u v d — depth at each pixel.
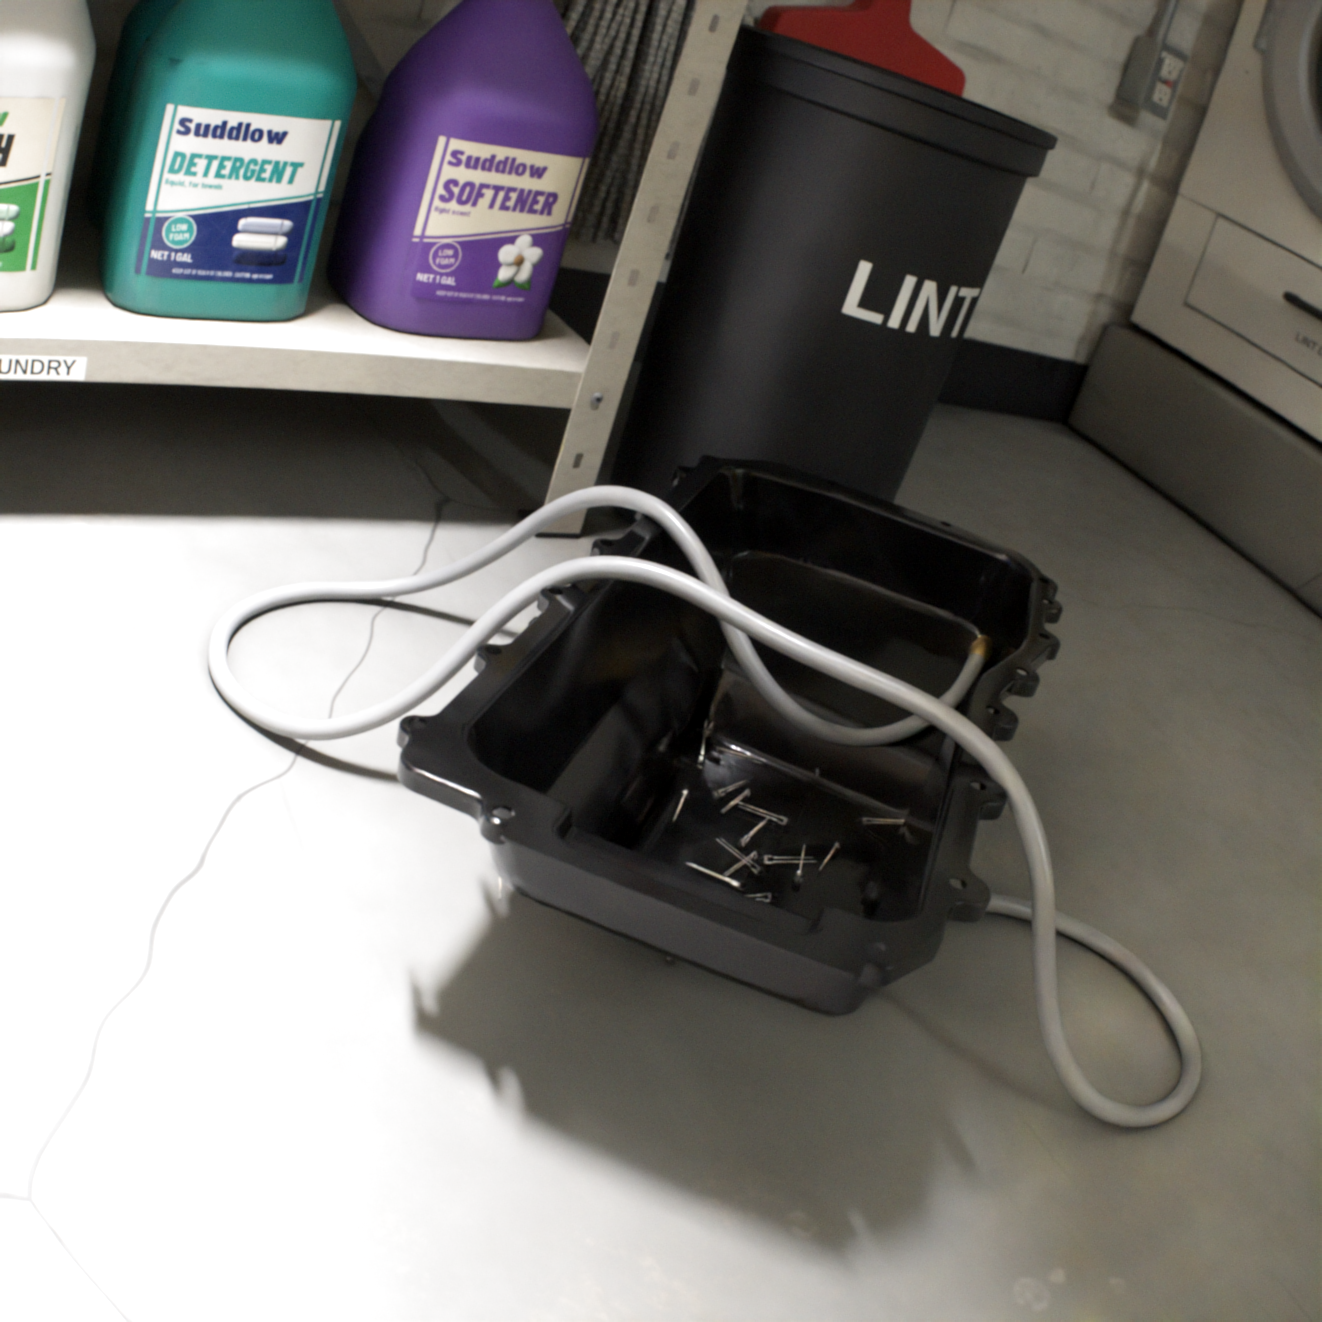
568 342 0.997
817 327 0.929
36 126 0.690
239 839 0.624
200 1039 0.508
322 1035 0.534
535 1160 0.511
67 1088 0.459
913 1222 0.532
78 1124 0.446
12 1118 0.434
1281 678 1.258
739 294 0.941
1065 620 1.195
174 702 0.699
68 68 0.683
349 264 0.923
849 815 0.793
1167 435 1.695
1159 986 0.717
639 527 0.753
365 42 1.105
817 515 0.896
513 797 0.499
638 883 0.471
